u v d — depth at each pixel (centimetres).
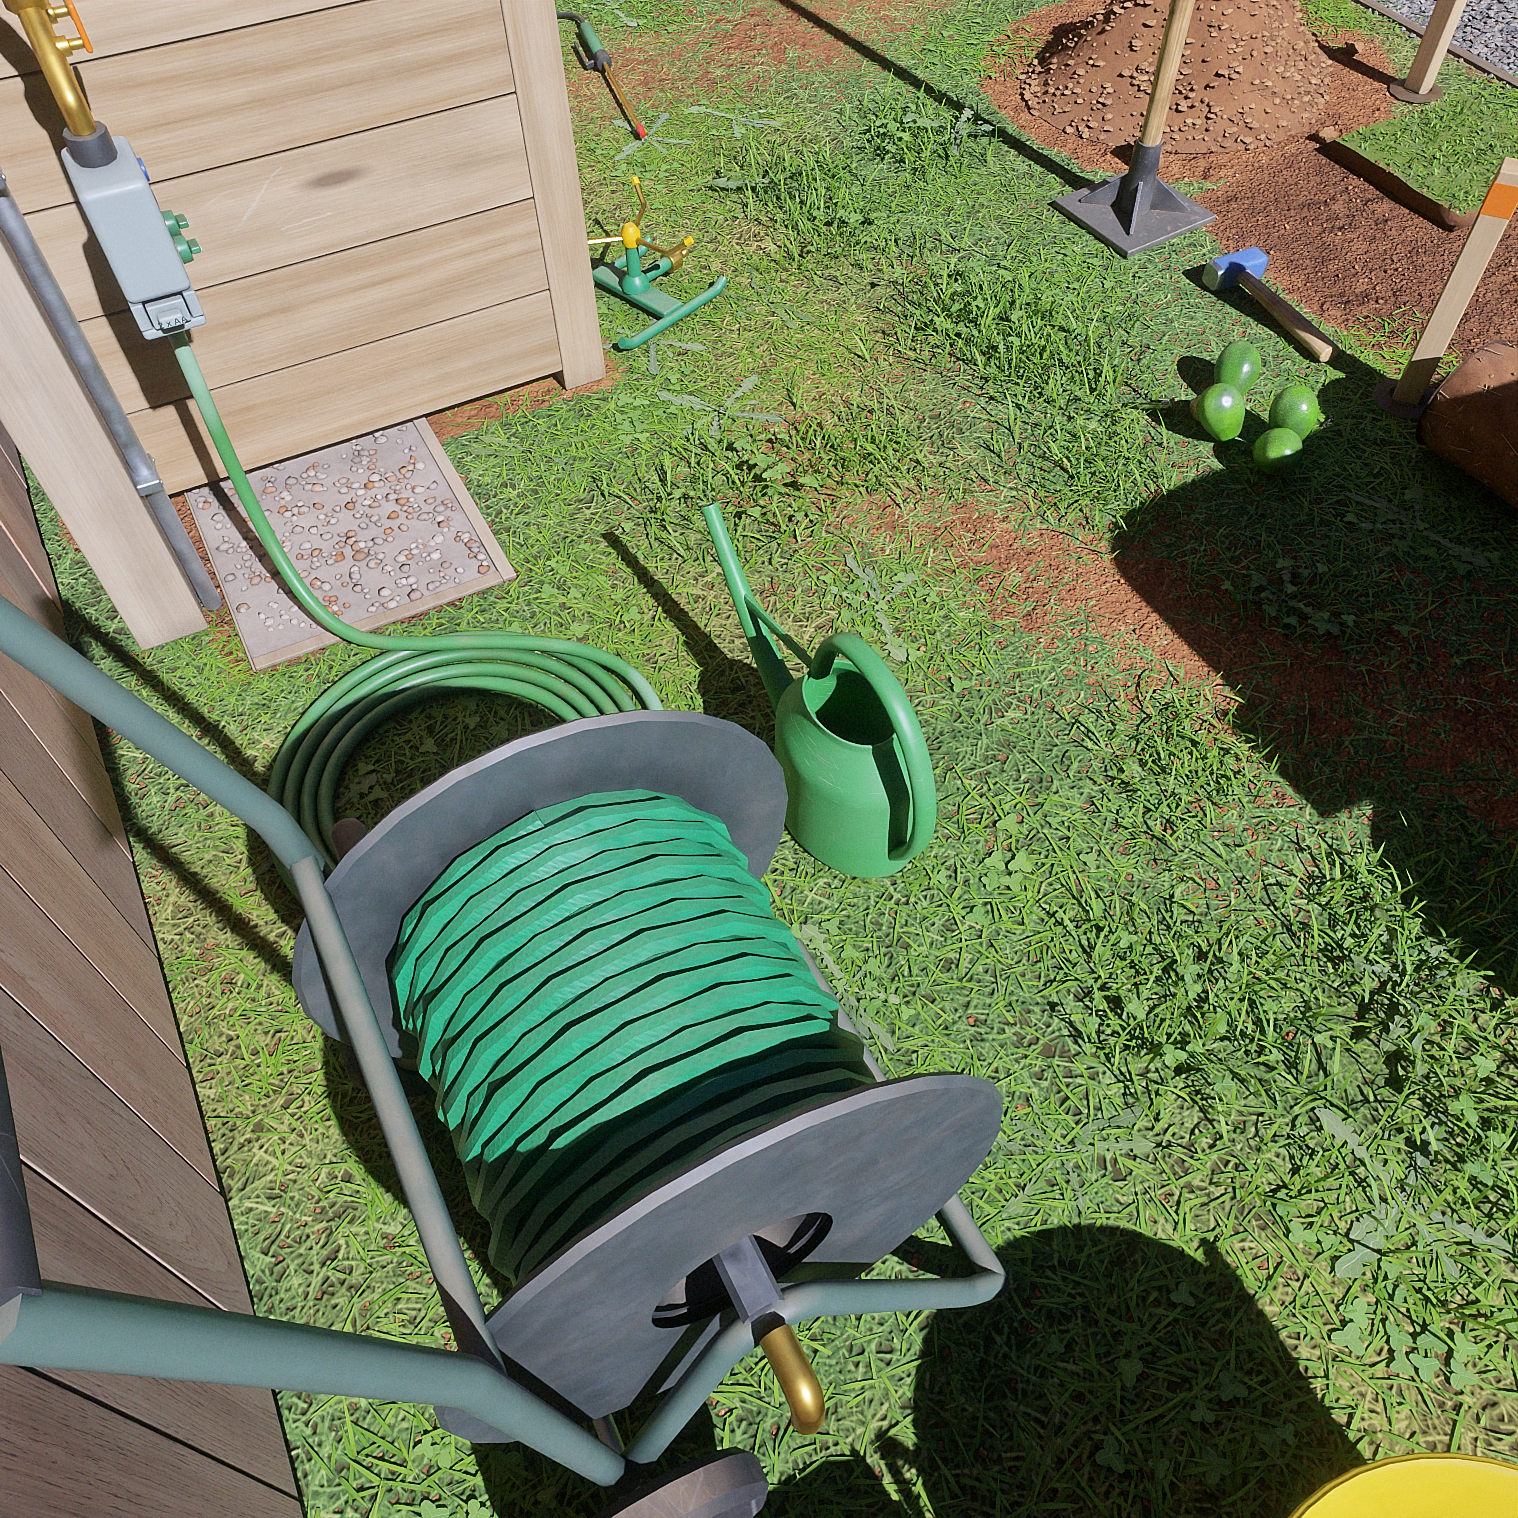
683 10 282.8
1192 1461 113.7
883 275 222.0
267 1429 108.9
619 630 174.1
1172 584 177.1
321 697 164.9
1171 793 156.2
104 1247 89.2
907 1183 92.4
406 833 90.1
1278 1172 128.4
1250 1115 132.0
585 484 191.1
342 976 85.9
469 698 166.8
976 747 160.9
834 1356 119.1
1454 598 174.4
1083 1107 132.8
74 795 135.1
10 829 108.0
